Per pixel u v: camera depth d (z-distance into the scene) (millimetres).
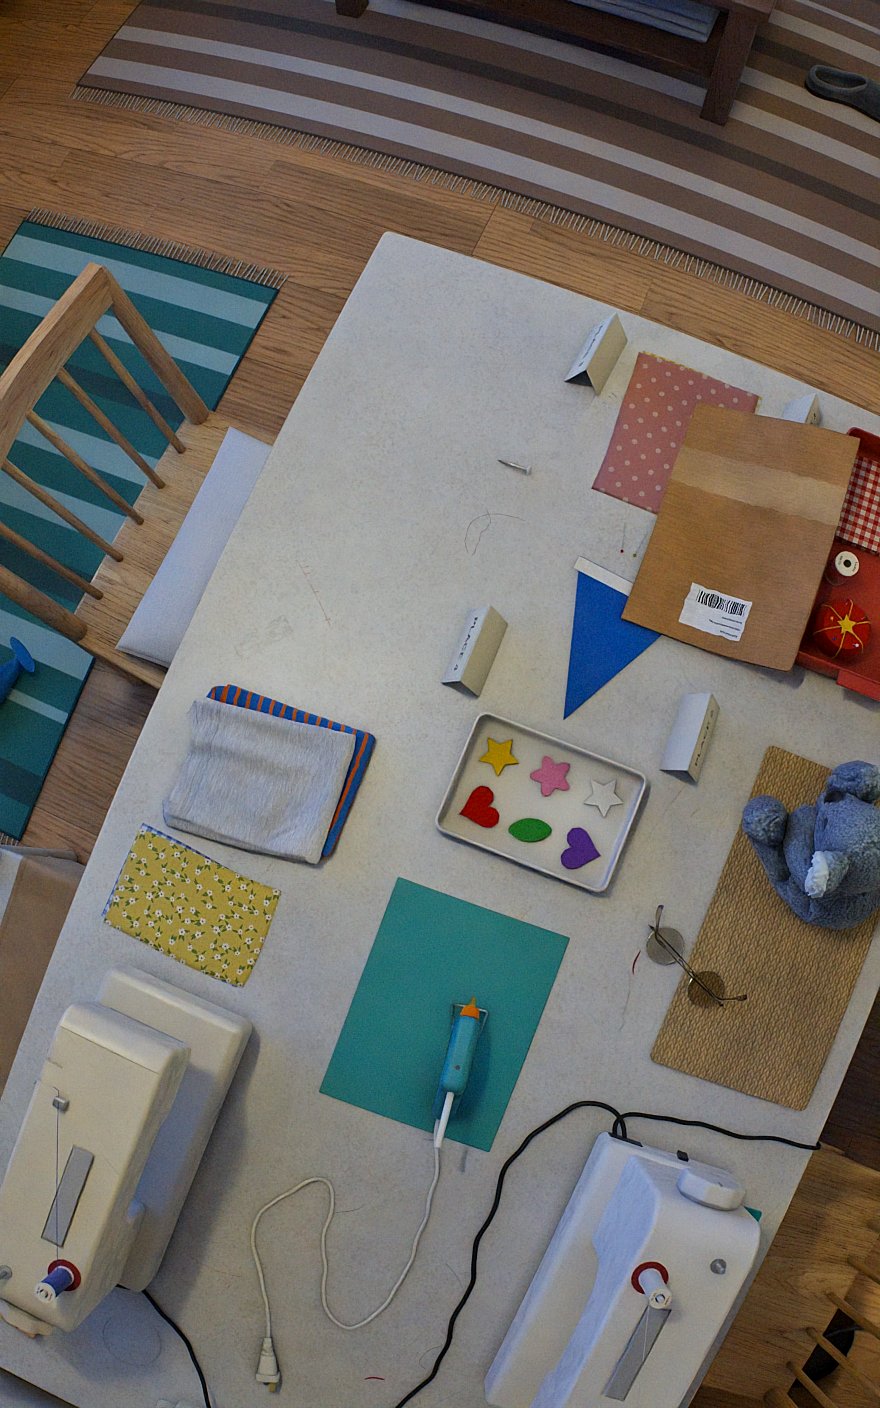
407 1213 1170
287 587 1290
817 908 1173
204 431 1625
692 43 2130
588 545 1302
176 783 1237
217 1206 1168
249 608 1286
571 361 1343
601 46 2283
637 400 1334
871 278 2181
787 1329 1405
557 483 1315
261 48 2276
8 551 2057
